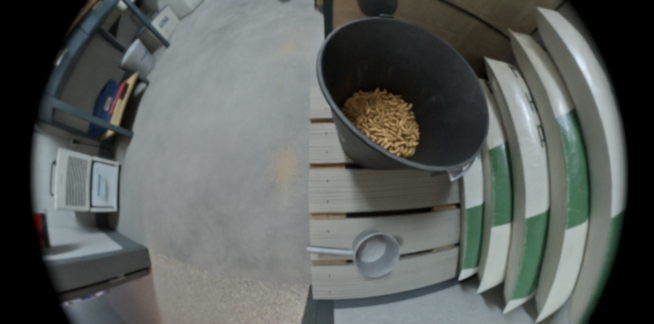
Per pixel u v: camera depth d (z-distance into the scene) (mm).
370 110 405
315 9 664
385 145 372
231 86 595
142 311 423
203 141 565
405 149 375
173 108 591
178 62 638
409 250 382
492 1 118
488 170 279
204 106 586
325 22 338
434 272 372
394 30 218
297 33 632
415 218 392
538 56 78
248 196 539
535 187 145
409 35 220
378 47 261
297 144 560
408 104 382
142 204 530
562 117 70
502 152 237
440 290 364
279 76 596
